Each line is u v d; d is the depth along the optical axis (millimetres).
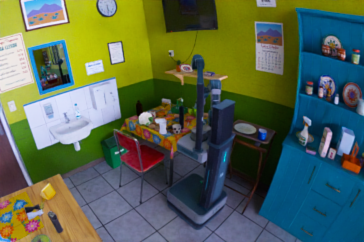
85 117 2538
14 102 2194
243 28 1423
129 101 2916
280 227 1235
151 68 2913
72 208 1276
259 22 1238
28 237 1095
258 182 1648
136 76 2835
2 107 2262
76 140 2279
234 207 1692
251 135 1464
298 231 1004
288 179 1117
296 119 1210
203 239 1503
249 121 1740
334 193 668
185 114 2253
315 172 855
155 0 2266
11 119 2238
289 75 1165
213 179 1379
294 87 1152
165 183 2319
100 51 2465
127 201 2195
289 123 1297
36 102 2306
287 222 1135
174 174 2426
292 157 1059
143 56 2780
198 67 1116
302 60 947
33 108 2312
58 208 1296
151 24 2537
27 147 2435
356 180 471
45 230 1132
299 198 1013
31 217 1207
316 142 956
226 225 1543
